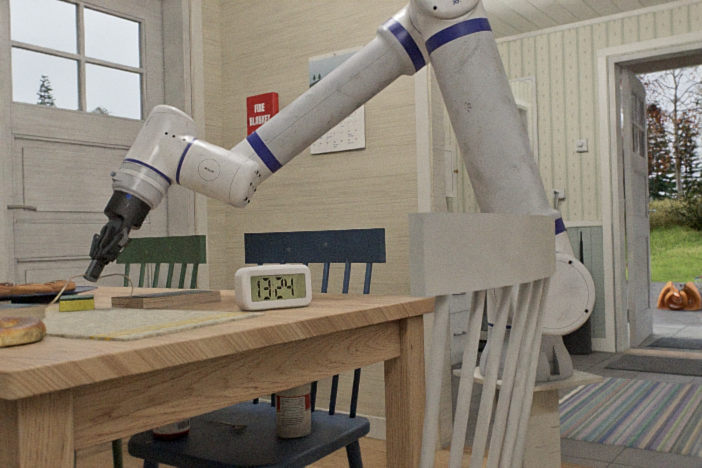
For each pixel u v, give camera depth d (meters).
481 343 5.417
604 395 3.569
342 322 1.107
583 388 3.743
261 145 1.456
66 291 1.557
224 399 0.948
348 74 1.452
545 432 1.473
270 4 3.263
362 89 1.459
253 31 3.330
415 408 1.324
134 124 3.211
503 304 0.784
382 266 2.909
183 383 0.891
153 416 0.851
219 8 3.464
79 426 0.769
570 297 1.253
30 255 2.785
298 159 3.174
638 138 5.372
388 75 1.465
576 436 2.865
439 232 0.664
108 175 3.099
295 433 1.413
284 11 3.212
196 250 1.920
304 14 3.142
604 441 2.787
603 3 4.602
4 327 0.833
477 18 1.294
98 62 3.068
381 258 1.564
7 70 2.728
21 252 2.755
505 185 1.283
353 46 2.983
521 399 0.910
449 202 5.425
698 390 3.622
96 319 1.071
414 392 1.323
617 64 4.916
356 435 1.475
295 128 1.454
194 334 0.893
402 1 2.835
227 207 3.450
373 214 2.933
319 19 3.091
